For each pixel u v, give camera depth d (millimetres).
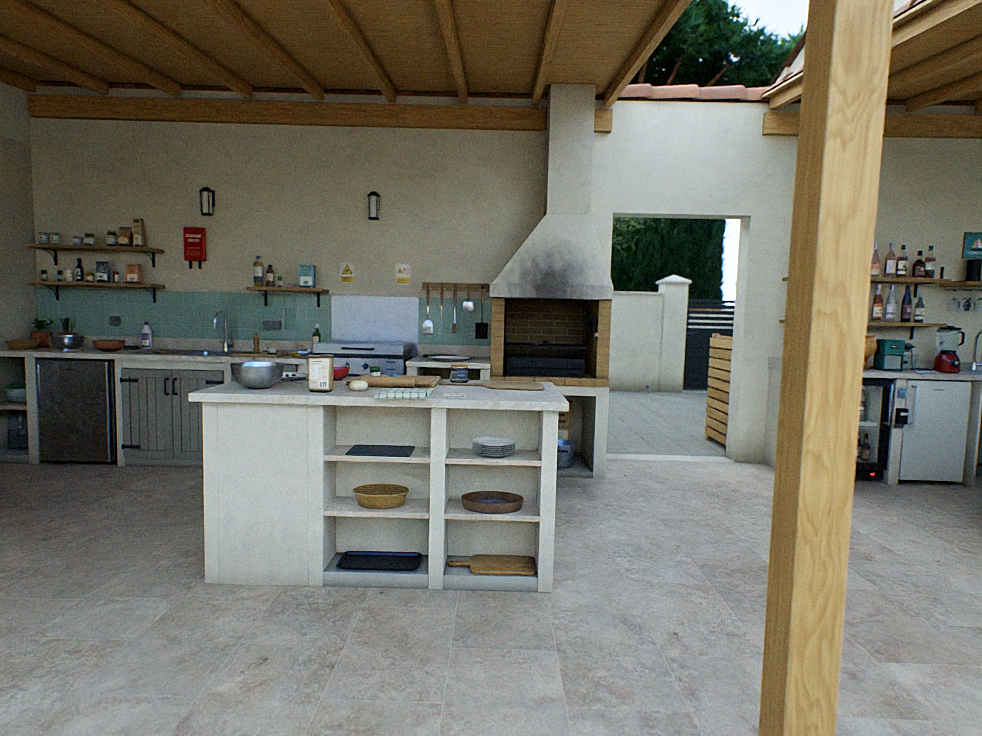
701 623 2453
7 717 1811
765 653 1681
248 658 2132
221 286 5164
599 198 5064
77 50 4185
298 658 2138
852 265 1463
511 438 2849
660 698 1964
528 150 5036
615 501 4042
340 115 4970
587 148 4699
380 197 5083
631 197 5061
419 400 2575
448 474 2852
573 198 4734
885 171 5021
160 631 2297
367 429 2853
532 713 1873
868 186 1447
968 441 4688
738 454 5244
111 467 4593
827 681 1557
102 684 1972
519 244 5105
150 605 2493
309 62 4289
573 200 4735
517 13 3329
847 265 1464
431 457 2637
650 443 5946
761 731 1696
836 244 1459
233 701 1899
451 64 3934
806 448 1504
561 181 4724
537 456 2723
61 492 3959
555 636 2323
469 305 5116
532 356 5063
